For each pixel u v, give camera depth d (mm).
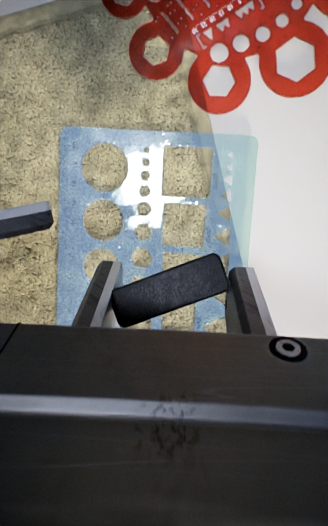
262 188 243
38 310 258
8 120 245
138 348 101
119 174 244
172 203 244
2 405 88
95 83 239
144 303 143
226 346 102
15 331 105
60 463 79
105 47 236
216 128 241
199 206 243
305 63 233
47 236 252
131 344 102
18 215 143
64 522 70
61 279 252
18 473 77
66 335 104
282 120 238
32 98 242
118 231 248
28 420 86
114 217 247
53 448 81
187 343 103
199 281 141
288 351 101
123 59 236
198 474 78
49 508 72
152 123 239
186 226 245
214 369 96
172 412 87
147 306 142
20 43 239
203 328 252
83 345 101
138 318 143
